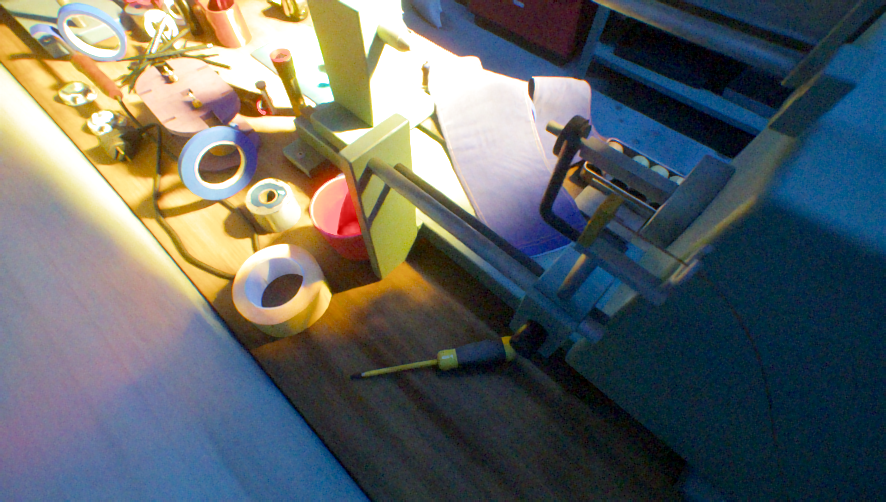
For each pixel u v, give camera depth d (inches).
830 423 9.26
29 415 4.68
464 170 23.08
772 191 7.01
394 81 21.47
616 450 17.89
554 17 78.55
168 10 34.10
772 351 9.00
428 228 21.43
